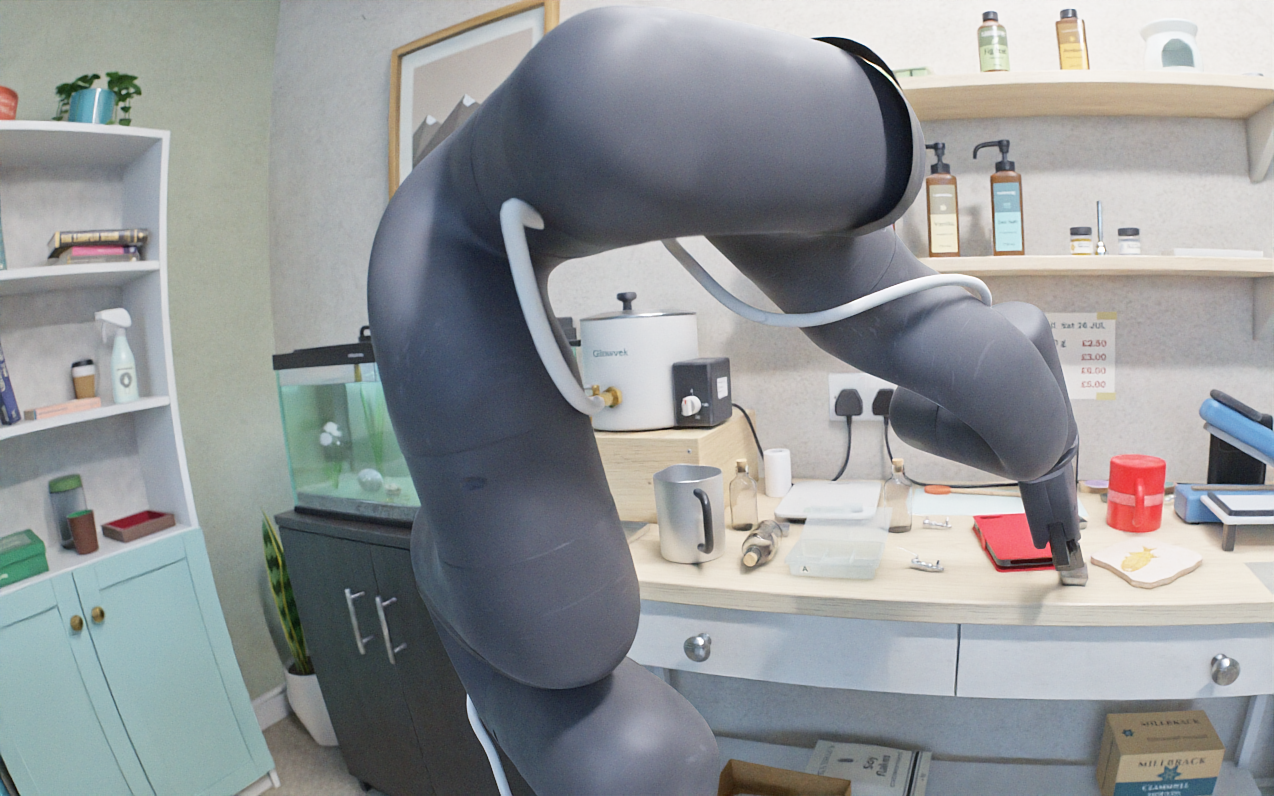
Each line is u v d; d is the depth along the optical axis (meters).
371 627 1.113
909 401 0.495
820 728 1.319
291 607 1.378
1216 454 0.888
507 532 0.240
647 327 0.964
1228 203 0.955
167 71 1.125
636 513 0.978
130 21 0.960
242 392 1.502
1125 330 1.041
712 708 1.381
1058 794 1.069
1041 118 1.019
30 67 0.695
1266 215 0.939
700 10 1.137
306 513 1.169
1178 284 1.004
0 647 0.584
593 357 0.983
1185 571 0.664
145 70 1.056
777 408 1.228
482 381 0.227
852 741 1.305
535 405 0.240
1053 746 1.191
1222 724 1.089
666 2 1.151
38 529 0.859
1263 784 1.066
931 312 0.383
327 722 1.409
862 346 0.387
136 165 1.024
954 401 0.388
